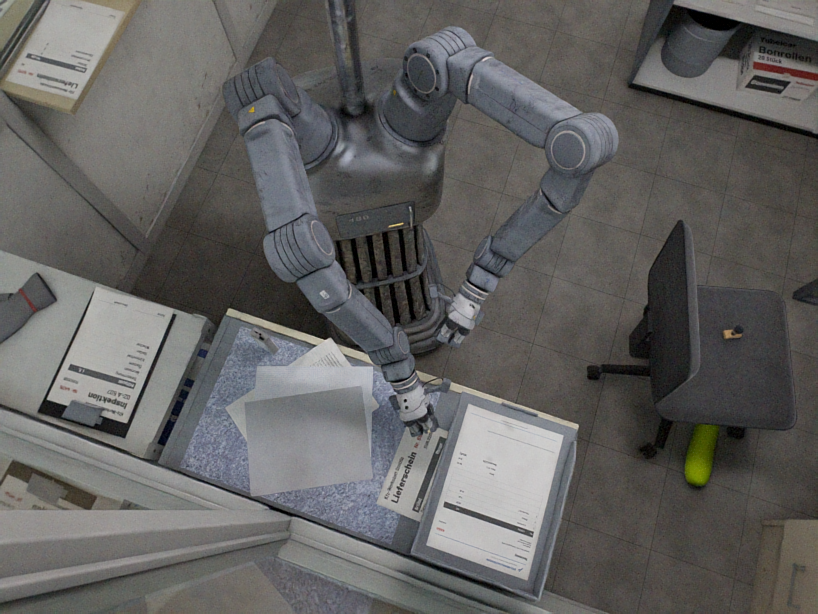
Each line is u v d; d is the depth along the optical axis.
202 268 2.585
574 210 2.654
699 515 2.273
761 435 2.360
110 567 0.531
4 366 1.541
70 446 1.385
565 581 2.209
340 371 1.501
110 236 2.322
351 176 1.327
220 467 1.435
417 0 3.003
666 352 1.715
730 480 2.310
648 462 2.332
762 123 2.775
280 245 1.037
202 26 2.475
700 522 2.266
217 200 2.681
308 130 1.242
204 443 1.452
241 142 2.769
